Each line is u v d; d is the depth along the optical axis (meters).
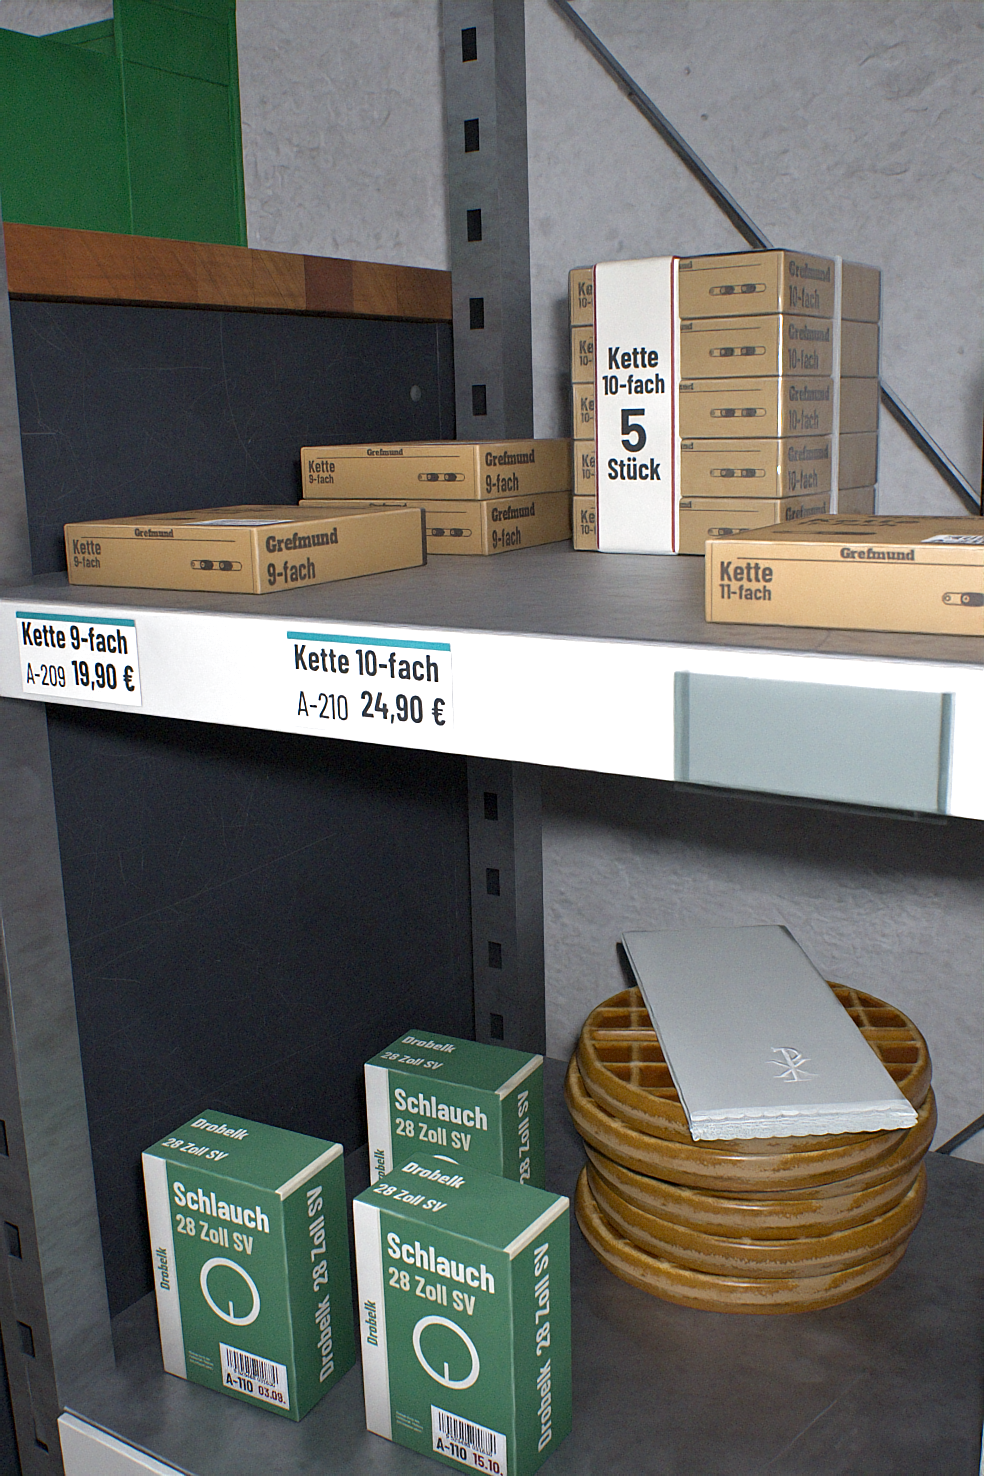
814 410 0.582
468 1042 0.718
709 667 0.369
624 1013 0.751
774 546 0.395
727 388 0.571
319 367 0.824
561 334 0.977
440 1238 0.553
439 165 1.005
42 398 0.661
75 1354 0.622
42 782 0.578
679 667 0.374
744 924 0.997
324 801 0.868
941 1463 0.568
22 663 0.519
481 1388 0.558
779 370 0.557
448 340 0.927
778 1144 0.635
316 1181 0.603
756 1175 0.639
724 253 0.570
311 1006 0.876
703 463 0.584
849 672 0.349
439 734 0.421
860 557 0.383
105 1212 0.746
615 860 1.038
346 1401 0.619
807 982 0.764
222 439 0.764
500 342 0.829
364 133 1.039
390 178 1.035
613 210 0.935
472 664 0.410
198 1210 0.607
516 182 0.825
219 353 0.755
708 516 0.587
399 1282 0.570
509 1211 0.563
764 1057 0.678
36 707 0.571
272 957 0.841
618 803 1.028
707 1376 0.628
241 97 1.097
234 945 0.812
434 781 0.965
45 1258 0.602
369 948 0.921
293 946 0.856
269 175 1.101
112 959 0.734
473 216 0.848
